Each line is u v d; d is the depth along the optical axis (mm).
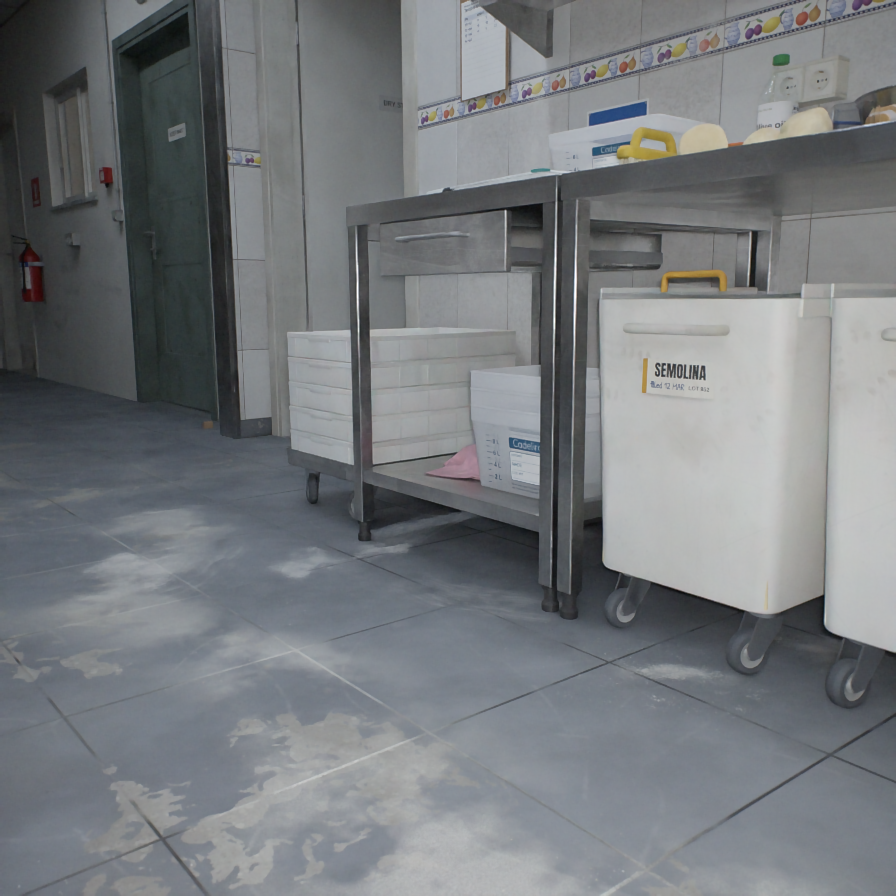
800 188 1535
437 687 1495
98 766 1258
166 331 5431
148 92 5232
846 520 1348
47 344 7091
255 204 4049
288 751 1291
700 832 1095
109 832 1104
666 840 1079
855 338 1300
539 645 1672
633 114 2398
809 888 996
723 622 1787
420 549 2309
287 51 3950
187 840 1086
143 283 5465
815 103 1994
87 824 1122
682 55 2266
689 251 2309
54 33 6081
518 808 1145
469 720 1380
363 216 2205
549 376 1761
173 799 1174
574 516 1762
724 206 1830
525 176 1752
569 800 1163
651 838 1083
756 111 2124
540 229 1913
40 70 6416
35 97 6584
